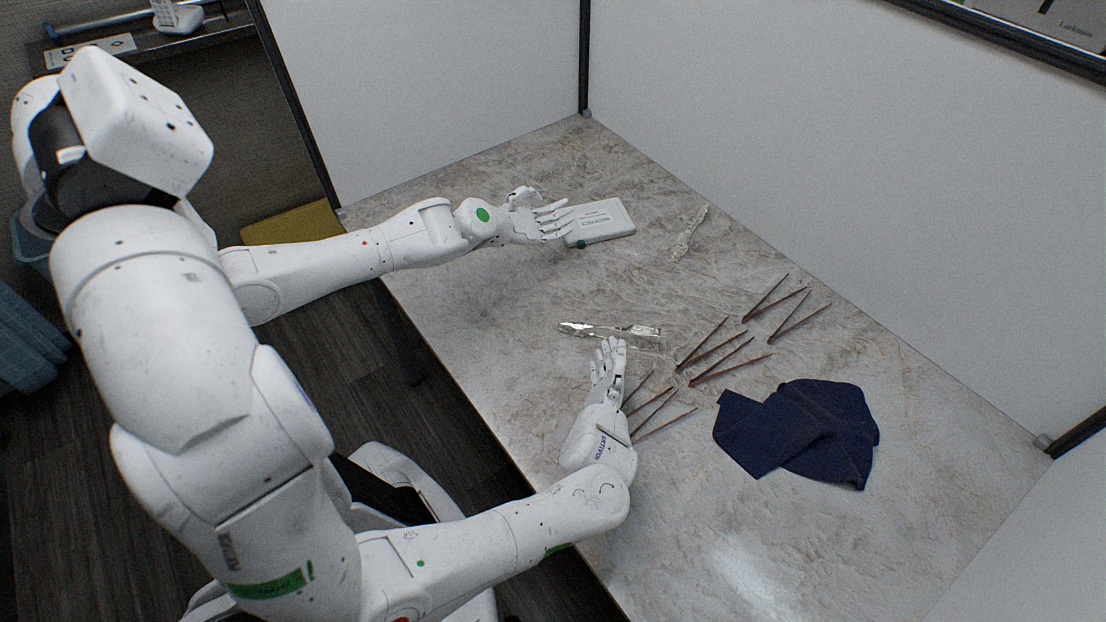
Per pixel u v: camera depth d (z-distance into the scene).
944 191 0.917
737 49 1.113
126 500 1.637
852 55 0.935
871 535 0.874
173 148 0.415
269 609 0.433
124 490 1.656
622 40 1.368
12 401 1.841
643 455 0.955
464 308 1.158
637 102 1.429
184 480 0.344
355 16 1.105
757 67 1.095
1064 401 0.918
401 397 1.867
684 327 1.132
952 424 0.999
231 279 0.773
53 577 1.503
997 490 0.922
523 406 1.013
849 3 0.901
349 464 0.958
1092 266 0.800
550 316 1.147
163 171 0.419
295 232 2.030
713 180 1.338
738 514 0.893
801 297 1.187
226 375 0.356
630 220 1.301
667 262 1.248
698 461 0.949
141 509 1.621
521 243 1.106
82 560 1.531
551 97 1.535
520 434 0.977
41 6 1.390
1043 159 0.788
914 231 0.991
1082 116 0.732
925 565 0.847
